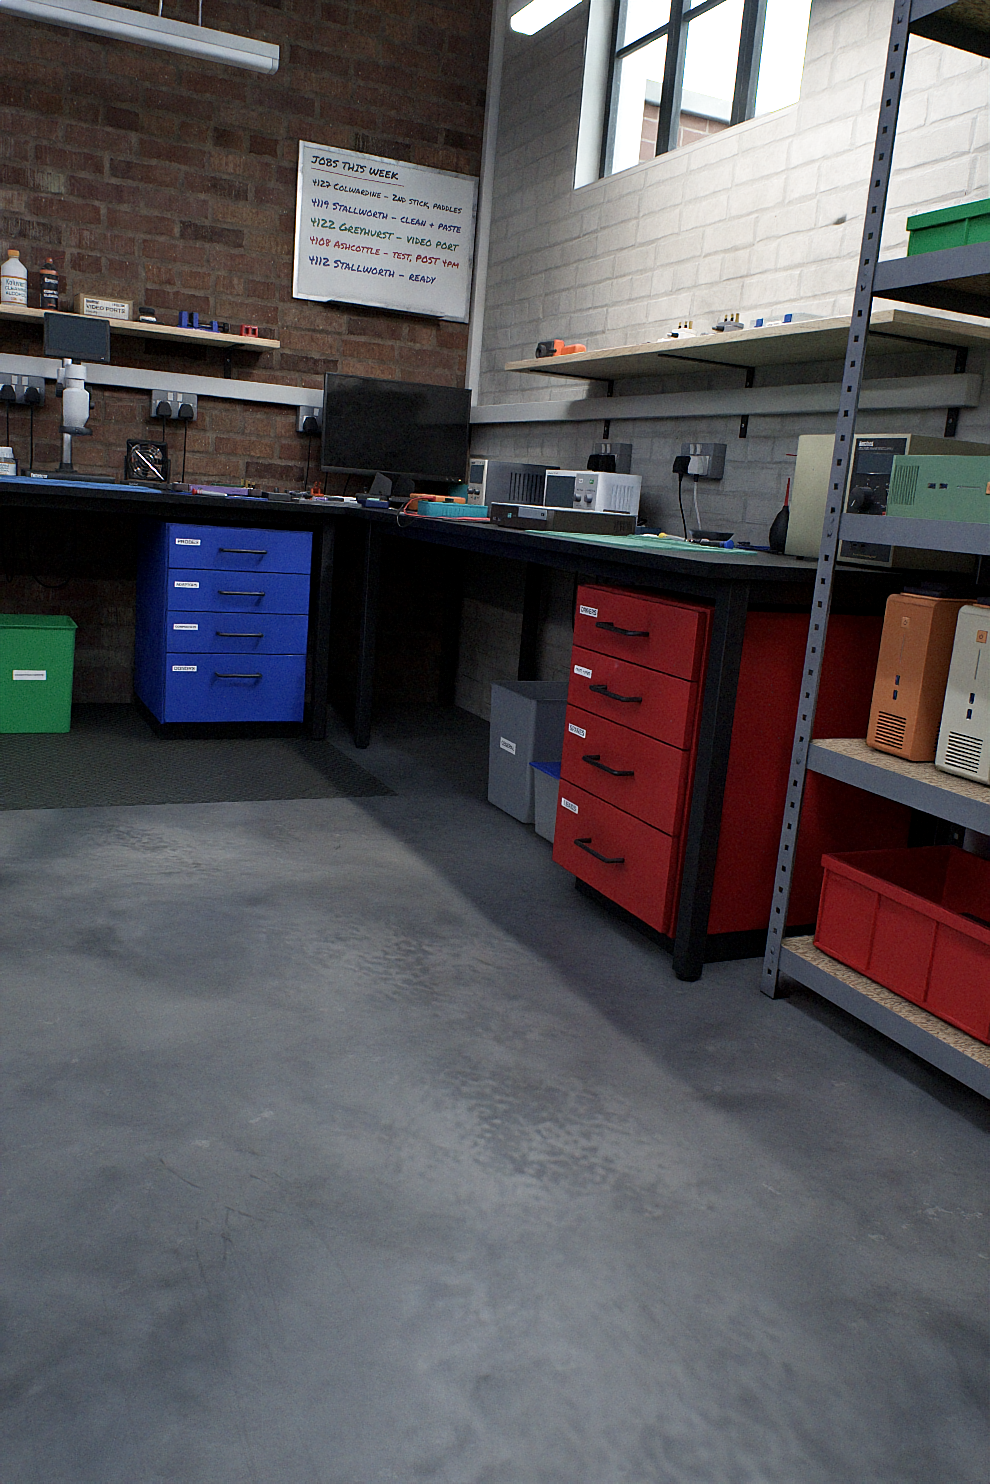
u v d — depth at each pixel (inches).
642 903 86.52
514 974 81.85
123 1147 57.40
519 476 138.18
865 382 98.70
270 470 163.63
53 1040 67.29
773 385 111.95
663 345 107.58
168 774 126.75
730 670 78.48
